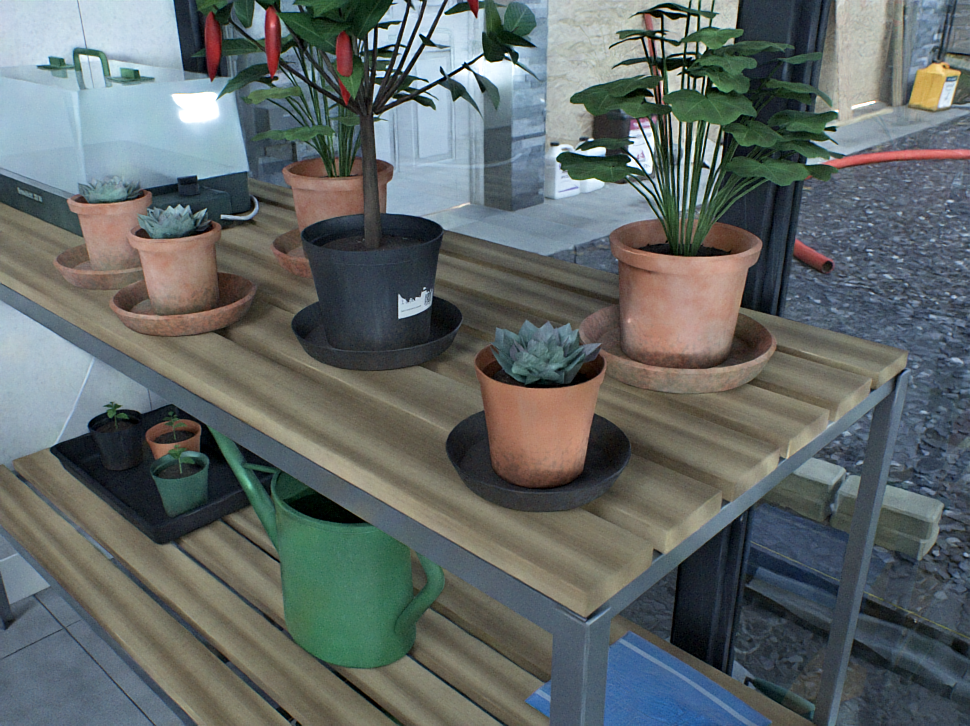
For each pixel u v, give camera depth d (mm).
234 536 1392
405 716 1060
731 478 629
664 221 827
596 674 543
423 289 807
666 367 738
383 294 783
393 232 875
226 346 850
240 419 750
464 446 656
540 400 568
